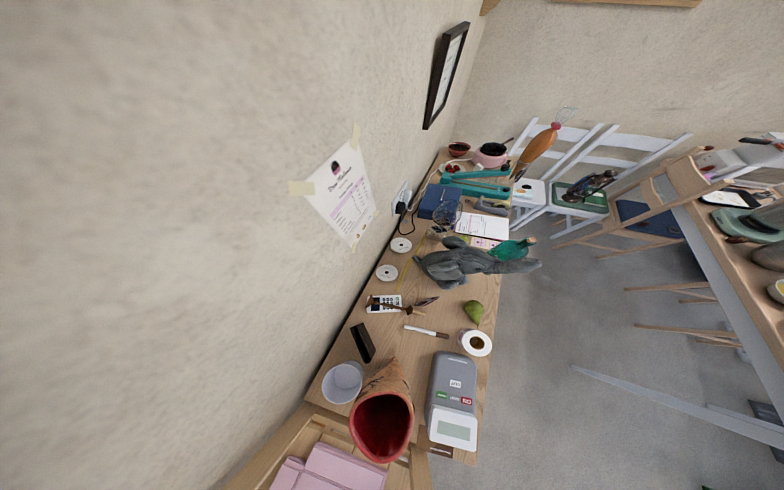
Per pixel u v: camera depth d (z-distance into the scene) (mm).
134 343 101
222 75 92
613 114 935
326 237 249
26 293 67
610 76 814
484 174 652
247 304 166
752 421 837
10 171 56
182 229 101
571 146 1133
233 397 200
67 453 94
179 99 82
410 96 326
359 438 243
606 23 690
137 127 74
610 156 1127
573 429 916
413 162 546
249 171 122
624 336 1146
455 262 387
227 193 115
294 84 127
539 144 582
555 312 1227
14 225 60
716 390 999
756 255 620
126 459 122
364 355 391
